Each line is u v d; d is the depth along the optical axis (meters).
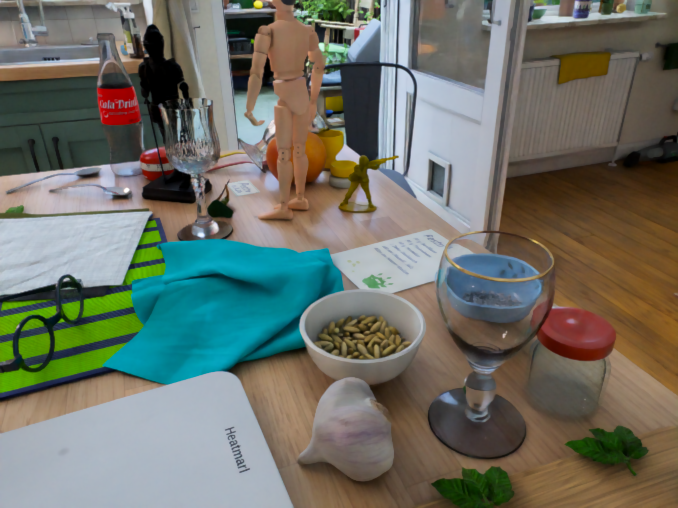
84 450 0.364
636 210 2.931
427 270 0.598
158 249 0.650
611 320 2.053
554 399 0.423
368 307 0.478
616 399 0.422
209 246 0.624
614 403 0.418
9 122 1.851
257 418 0.410
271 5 5.570
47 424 0.385
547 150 3.291
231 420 0.384
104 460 0.356
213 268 0.545
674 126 3.717
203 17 2.439
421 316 0.439
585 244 2.598
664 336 1.964
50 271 0.598
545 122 3.189
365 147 2.265
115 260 0.618
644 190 3.177
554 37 3.101
